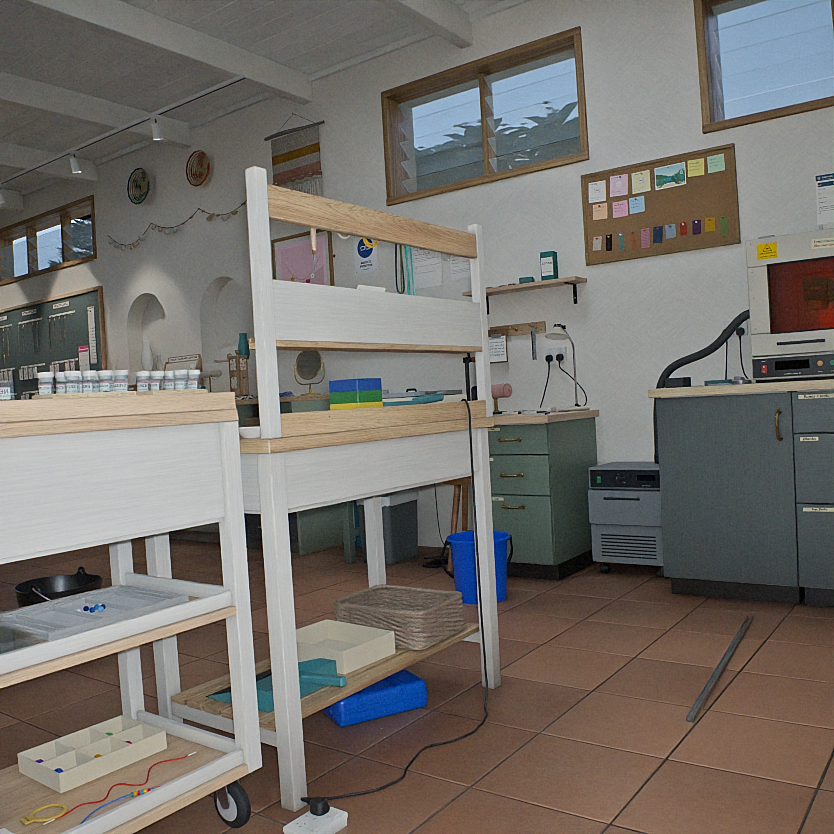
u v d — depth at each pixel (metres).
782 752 1.828
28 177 6.790
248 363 5.555
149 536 1.941
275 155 5.270
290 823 1.604
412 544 4.421
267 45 4.600
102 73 4.813
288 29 4.420
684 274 3.775
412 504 4.420
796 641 2.606
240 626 1.626
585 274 4.069
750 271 3.106
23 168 6.001
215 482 1.606
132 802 1.423
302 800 1.670
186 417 1.534
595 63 3.969
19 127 5.600
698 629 2.815
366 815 1.672
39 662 1.294
